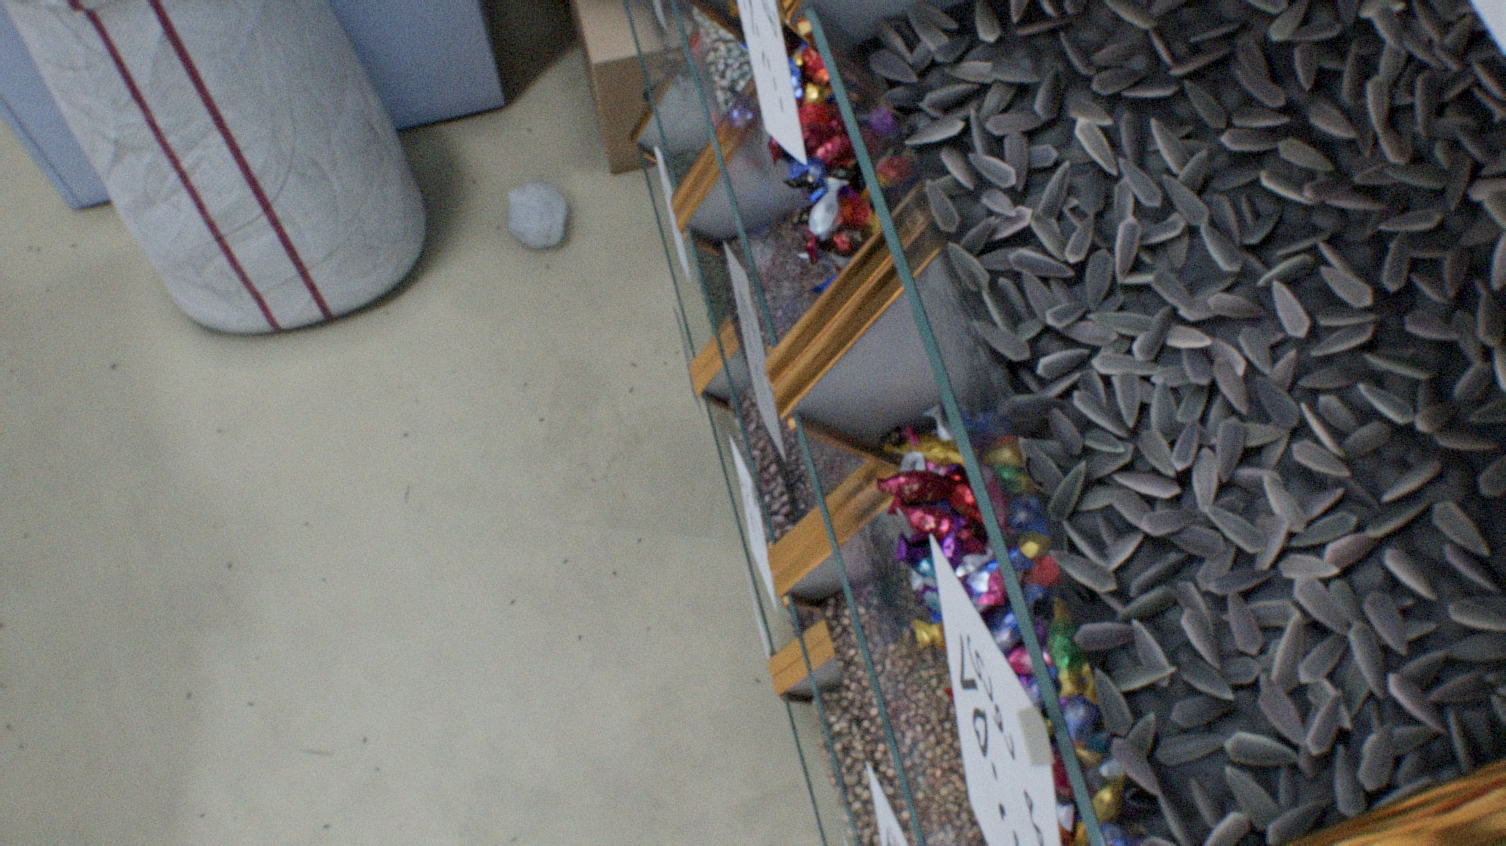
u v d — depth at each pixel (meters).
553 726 1.422
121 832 1.370
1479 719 0.312
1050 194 0.402
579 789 1.393
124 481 1.544
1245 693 0.334
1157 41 0.408
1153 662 0.338
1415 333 0.358
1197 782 0.328
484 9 1.750
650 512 1.524
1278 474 0.355
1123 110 0.408
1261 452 0.359
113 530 1.518
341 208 1.458
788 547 0.929
